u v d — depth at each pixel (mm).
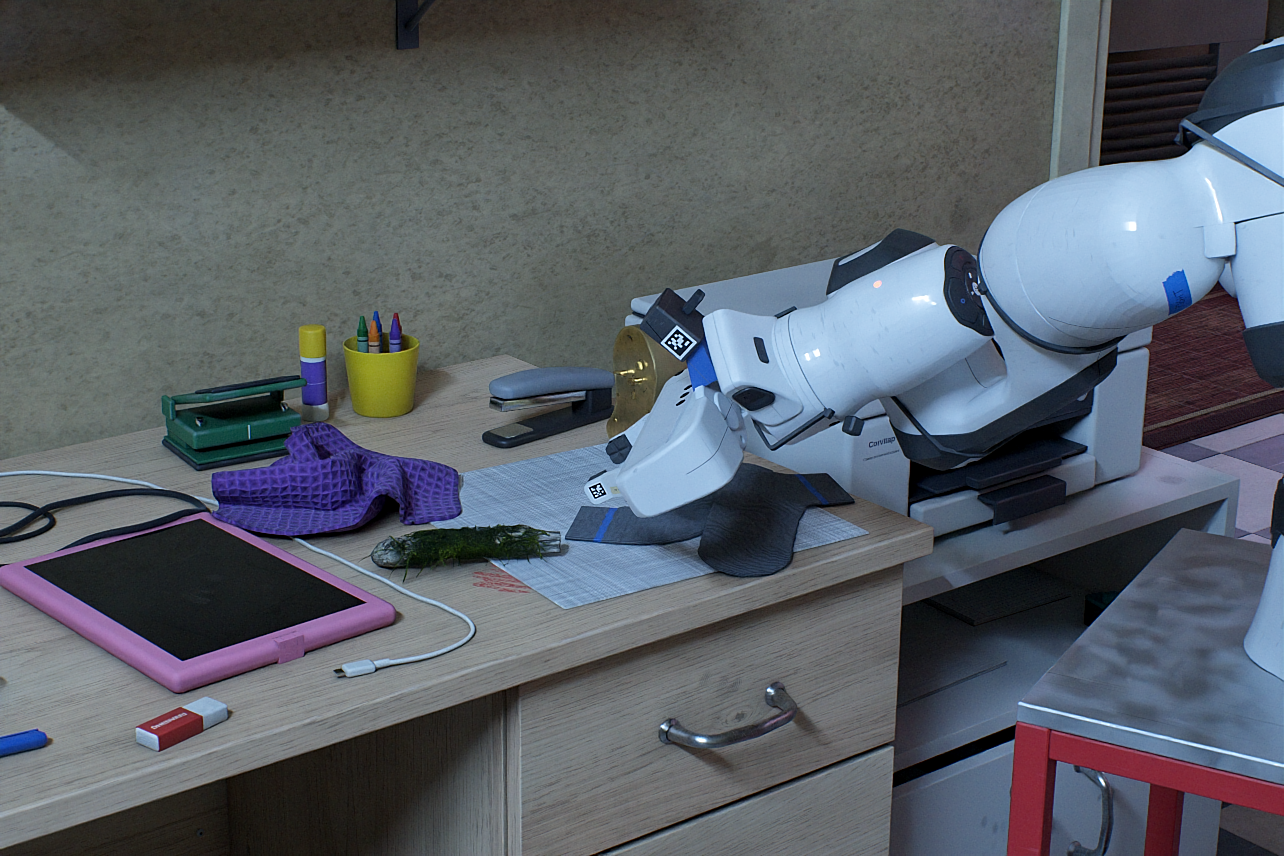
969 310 1566
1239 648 1779
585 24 2290
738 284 2347
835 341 1587
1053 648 2377
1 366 1987
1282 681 1721
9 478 1942
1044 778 1689
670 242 2437
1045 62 2739
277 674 1570
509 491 1917
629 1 2318
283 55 2083
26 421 2016
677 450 1579
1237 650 1775
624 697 1710
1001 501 2165
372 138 2166
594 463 1986
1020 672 2319
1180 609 1852
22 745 1450
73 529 1829
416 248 2231
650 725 1735
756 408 1595
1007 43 2688
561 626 1654
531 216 2310
